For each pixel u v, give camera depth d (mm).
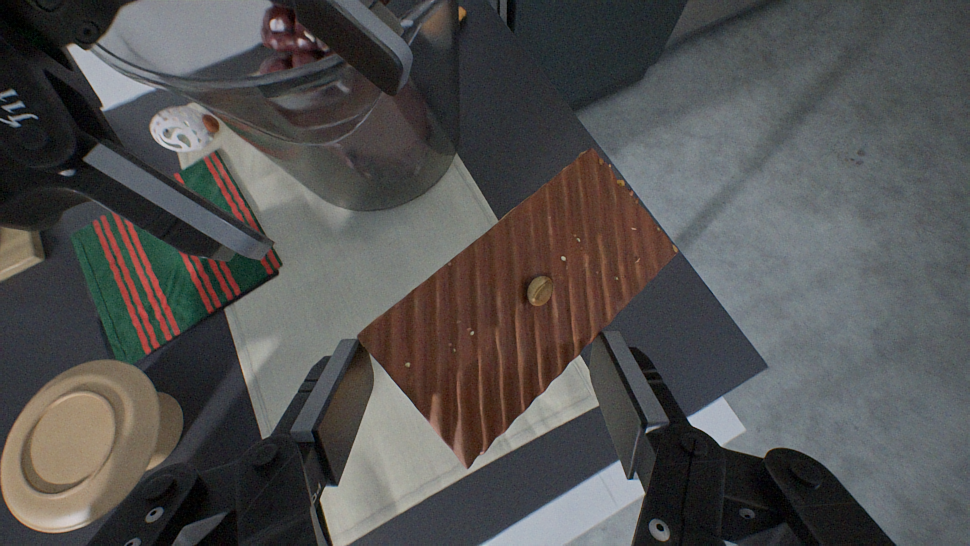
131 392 266
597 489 287
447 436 98
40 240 374
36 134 74
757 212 1174
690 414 299
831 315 1062
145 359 333
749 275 1110
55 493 244
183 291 349
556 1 834
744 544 74
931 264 1096
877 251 1116
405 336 101
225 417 314
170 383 325
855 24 1400
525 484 288
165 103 428
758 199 1188
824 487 67
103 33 96
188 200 85
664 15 1051
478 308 105
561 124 394
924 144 1224
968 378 993
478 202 367
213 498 74
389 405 310
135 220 84
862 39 1375
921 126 1246
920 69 1321
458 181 376
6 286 362
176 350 334
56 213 89
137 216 85
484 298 107
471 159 385
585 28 950
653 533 56
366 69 116
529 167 378
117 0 96
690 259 1134
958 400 978
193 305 344
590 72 1122
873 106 1280
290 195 380
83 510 243
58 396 266
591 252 117
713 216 1176
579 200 119
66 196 86
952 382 992
